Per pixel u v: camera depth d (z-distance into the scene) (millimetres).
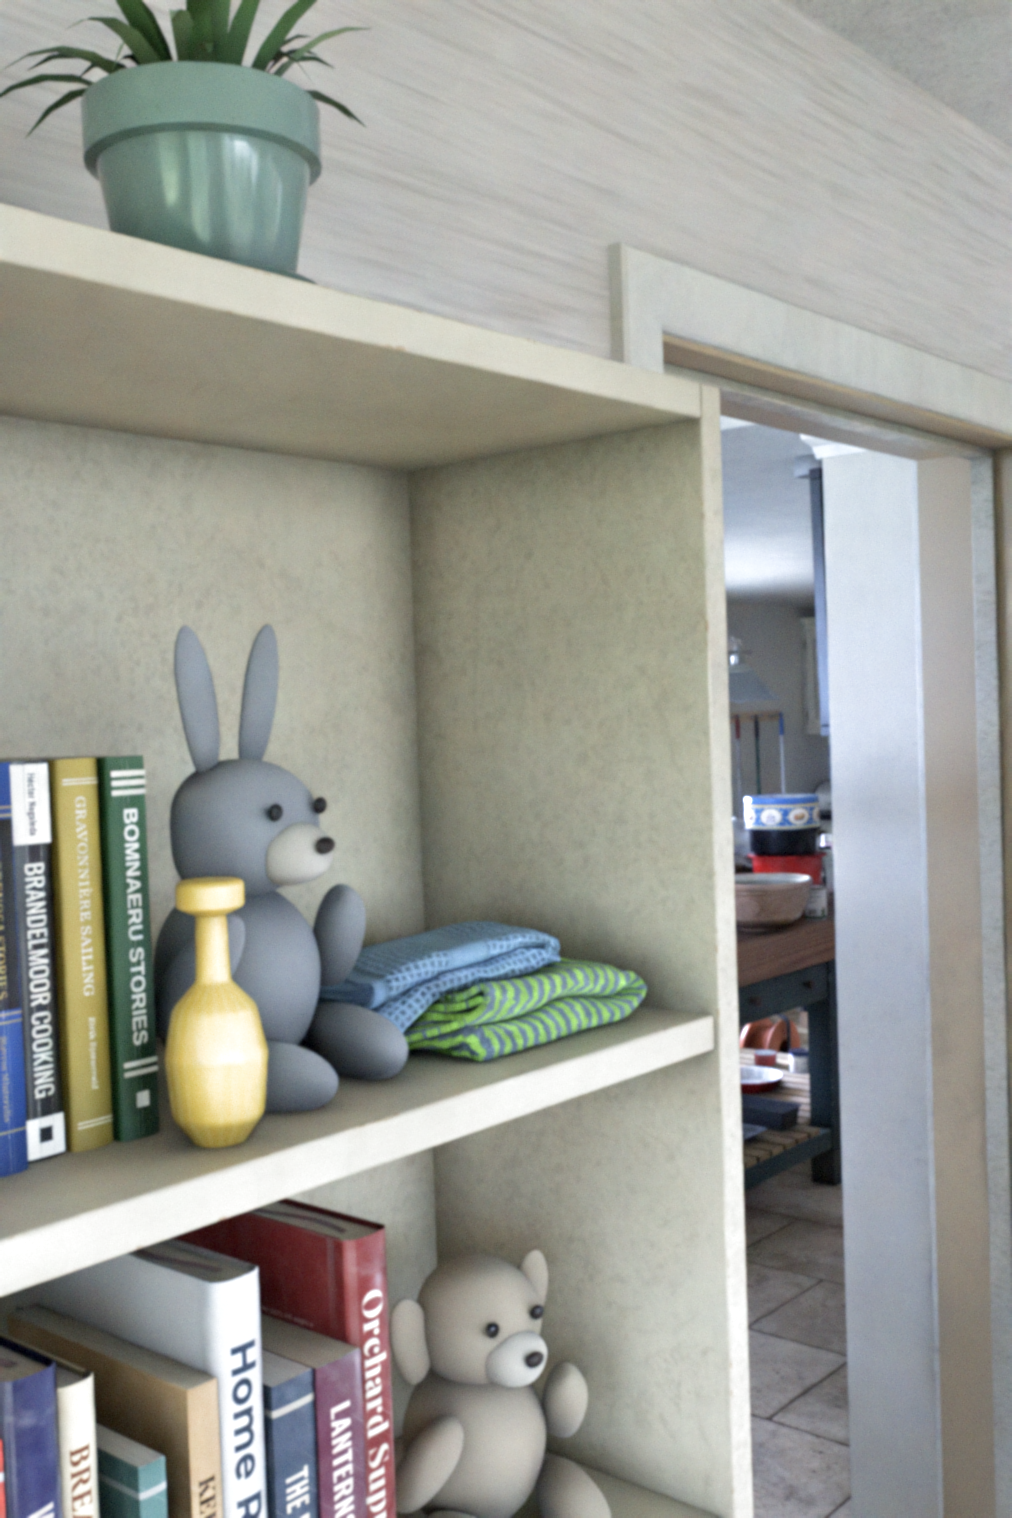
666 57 1406
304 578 1017
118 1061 699
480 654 1056
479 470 1048
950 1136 2173
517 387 822
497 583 1042
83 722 887
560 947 1022
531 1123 1046
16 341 688
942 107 1855
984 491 2081
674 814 956
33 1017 672
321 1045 815
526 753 1033
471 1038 833
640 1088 984
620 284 1329
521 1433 928
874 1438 2377
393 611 1081
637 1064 882
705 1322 960
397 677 1084
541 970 942
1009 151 2010
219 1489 696
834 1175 5083
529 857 1036
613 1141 1001
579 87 1306
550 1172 1037
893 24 1636
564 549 1003
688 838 950
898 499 2273
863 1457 2391
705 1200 955
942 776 2154
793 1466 3229
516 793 1040
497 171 1224
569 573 1001
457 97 1188
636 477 962
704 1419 964
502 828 1050
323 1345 761
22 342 690
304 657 1017
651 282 1356
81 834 686
